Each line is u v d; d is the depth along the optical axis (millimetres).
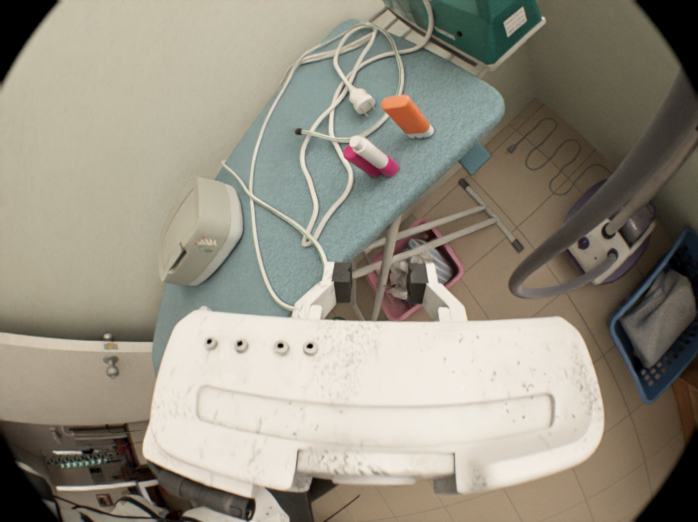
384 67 324
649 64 222
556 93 728
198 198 391
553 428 73
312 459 73
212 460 75
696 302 394
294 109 425
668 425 385
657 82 235
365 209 316
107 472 3203
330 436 86
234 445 80
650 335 464
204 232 395
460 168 1102
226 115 510
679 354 374
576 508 536
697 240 336
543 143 886
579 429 66
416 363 103
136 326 895
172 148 499
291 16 391
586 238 635
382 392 95
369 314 1287
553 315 823
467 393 91
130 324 866
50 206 382
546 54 587
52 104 245
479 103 245
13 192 278
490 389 91
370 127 326
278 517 477
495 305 963
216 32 353
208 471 82
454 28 219
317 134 354
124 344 740
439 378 97
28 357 434
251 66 447
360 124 336
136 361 796
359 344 111
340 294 156
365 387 97
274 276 396
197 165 569
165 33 301
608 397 622
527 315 884
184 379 99
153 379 949
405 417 90
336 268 157
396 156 300
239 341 110
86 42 212
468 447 76
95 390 764
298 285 365
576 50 441
